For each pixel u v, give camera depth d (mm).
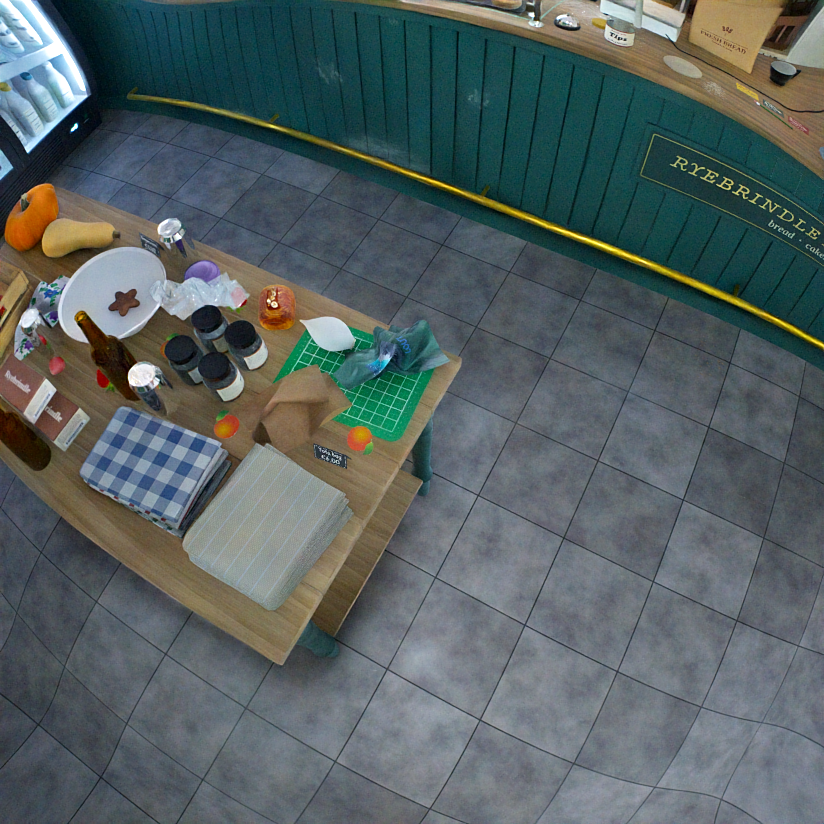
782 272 1935
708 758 1553
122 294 1248
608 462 2011
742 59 1628
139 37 2321
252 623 1041
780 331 2151
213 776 1563
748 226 1860
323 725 1653
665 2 2697
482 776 1586
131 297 1244
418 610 1799
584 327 2259
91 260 1298
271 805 1530
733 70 1653
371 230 2483
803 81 1681
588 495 1959
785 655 1694
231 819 1484
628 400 2117
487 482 1981
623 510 1936
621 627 1771
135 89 2731
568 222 2281
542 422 2080
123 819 1447
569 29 1639
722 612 1781
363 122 2344
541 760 1603
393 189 2581
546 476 1990
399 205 2546
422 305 2309
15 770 1513
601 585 1828
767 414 2089
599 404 2111
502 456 2023
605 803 1521
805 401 2113
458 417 2090
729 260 2037
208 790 1534
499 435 2058
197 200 2574
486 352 2211
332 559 1091
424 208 2537
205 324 1206
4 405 1239
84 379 1267
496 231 2477
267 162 2676
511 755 1612
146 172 2676
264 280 1382
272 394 1242
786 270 1927
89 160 2767
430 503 1949
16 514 1922
